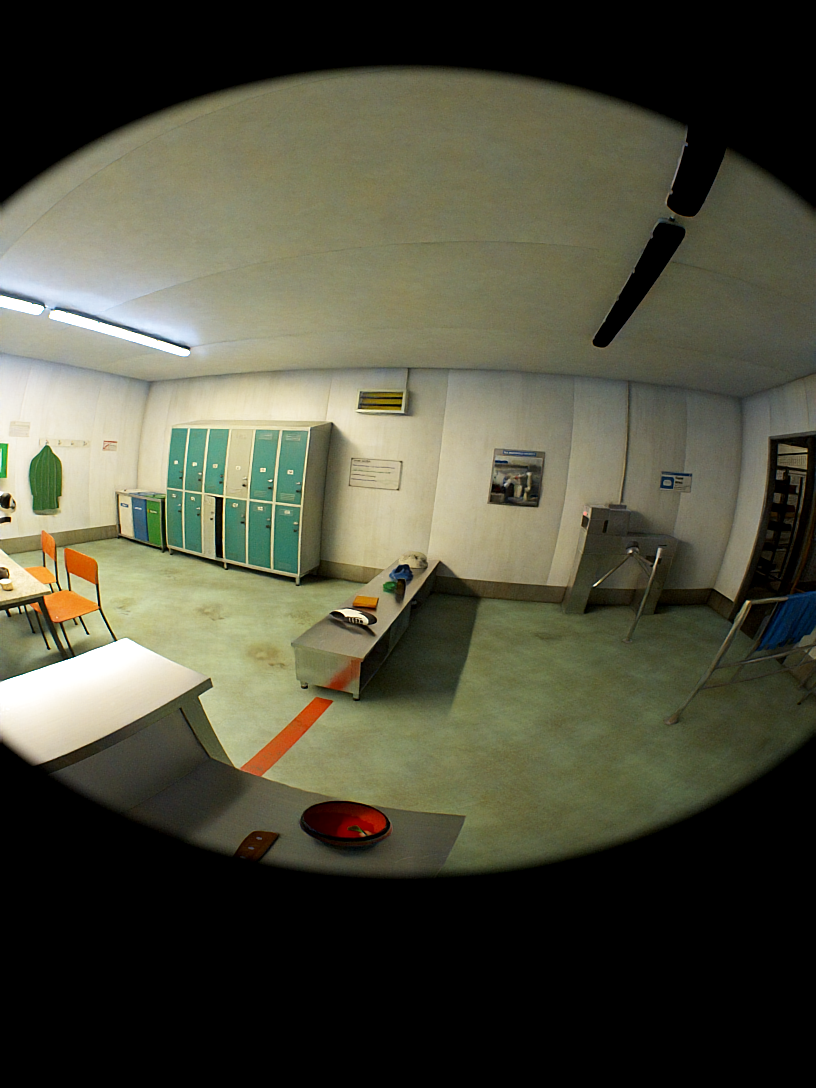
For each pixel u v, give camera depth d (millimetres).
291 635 2421
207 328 2462
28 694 159
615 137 328
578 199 777
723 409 2949
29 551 2806
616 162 478
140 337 2376
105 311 1807
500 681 1912
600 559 3307
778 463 6410
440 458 3648
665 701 1382
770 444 2371
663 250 885
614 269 1257
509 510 3509
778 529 3548
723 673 1516
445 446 3634
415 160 667
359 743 1221
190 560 3895
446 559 3655
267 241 1241
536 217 965
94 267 1142
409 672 2027
